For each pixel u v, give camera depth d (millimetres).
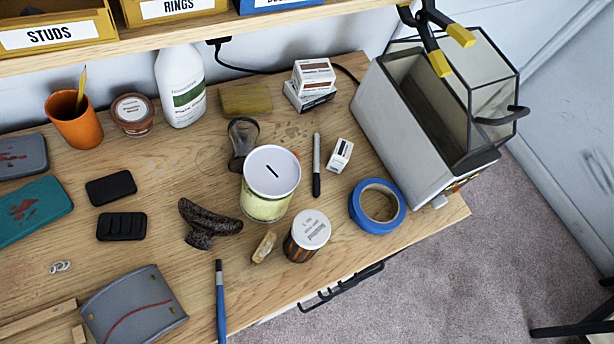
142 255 560
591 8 1281
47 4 333
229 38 621
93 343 498
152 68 644
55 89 591
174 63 539
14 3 326
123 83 644
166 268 559
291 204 649
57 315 499
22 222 534
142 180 612
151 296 511
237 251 593
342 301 1392
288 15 404
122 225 564
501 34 1178
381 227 638
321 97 735
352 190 687
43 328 494
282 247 611
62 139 616
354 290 1420
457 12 944
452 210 713
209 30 372
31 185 559
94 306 493
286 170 550
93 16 298
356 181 697
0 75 312
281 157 559
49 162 594
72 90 565
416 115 592
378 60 630
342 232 645
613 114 1464
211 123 689
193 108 643
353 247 637
